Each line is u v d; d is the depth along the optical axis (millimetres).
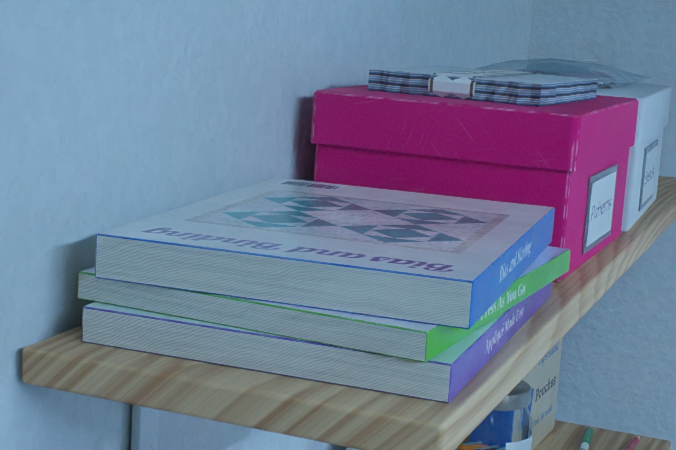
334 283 576
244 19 794
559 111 814
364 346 566
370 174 861
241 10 789
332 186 810
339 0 935
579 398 1535
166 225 642
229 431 848
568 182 810
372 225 679
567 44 1481
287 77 865
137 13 675
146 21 685
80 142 640
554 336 730
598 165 887
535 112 808
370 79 896
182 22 721
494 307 638
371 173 860
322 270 577
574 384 1534
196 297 600
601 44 1466
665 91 1148
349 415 546
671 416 1496
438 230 676
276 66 847
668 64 1442
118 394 589
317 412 551
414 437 536
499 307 646
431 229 678
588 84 934
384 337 561
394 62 1064
